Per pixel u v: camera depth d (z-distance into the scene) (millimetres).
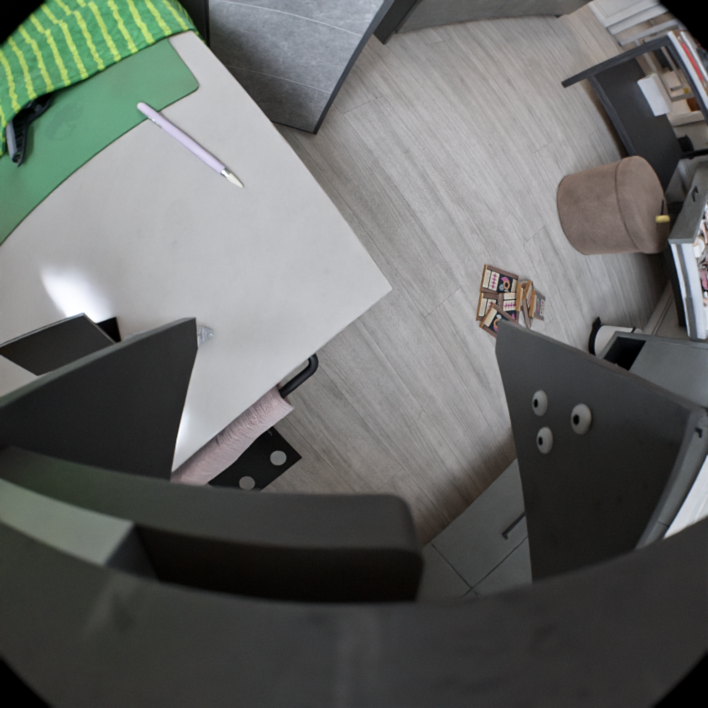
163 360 79
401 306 1169
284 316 319
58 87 182
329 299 330
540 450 71
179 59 238
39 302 240
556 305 1405
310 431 1132
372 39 984
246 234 297
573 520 55
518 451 84
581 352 62
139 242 267
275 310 316
